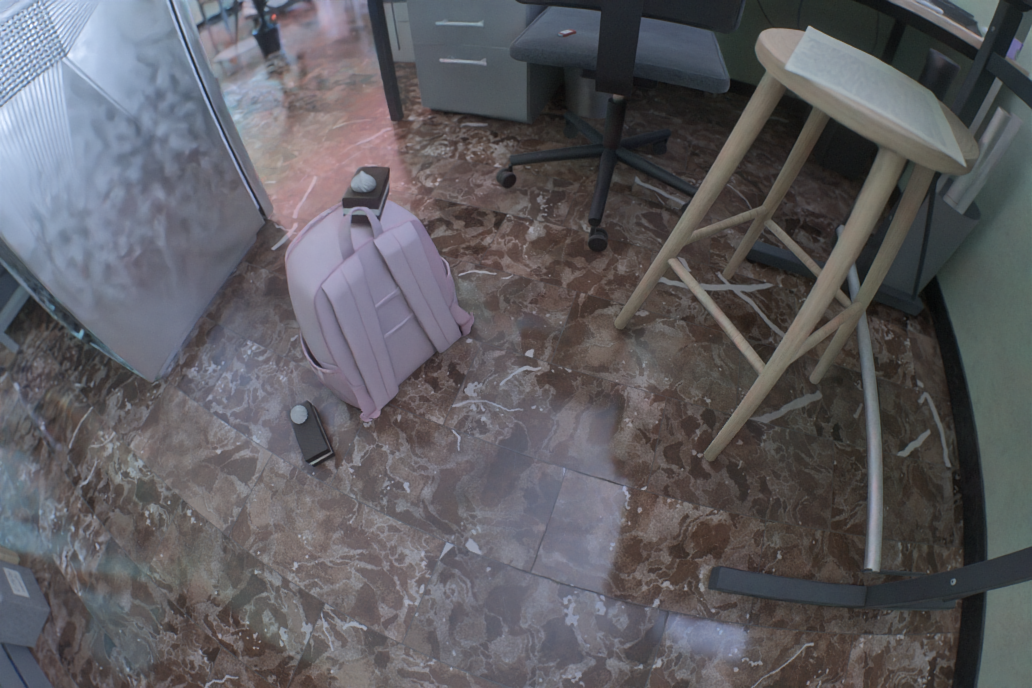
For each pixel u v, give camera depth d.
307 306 0.567
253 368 0.855
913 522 0.594
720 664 0.501
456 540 0.656
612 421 0.789
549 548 0.648
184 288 0.848
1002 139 0.565
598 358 0.874
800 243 1.088
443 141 1.385
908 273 0.896
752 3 1.352
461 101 1.403
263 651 0.501
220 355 0.873
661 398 0.815
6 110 0.315
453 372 0.857
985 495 0.531
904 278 0.913
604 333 0.912
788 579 0.537
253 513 0.659
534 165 1.287
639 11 0.601
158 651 0.451
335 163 1.333
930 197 0.678
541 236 1.093
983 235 0.723
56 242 0.487
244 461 0.722
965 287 0.783
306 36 2.406
